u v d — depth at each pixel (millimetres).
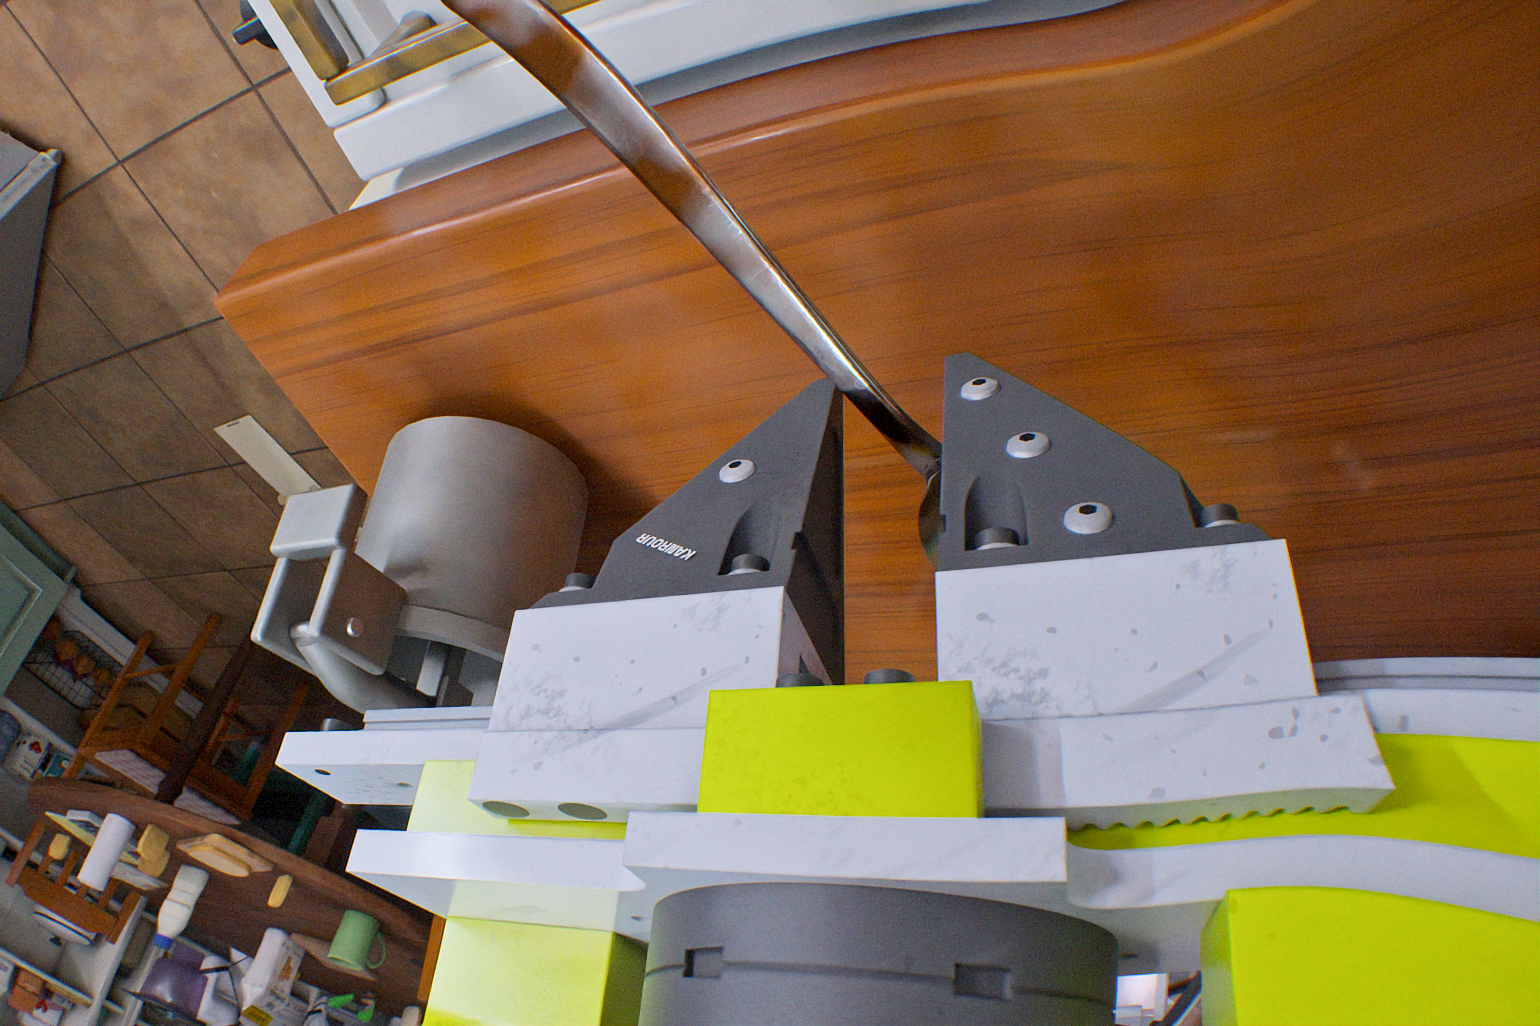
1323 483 260
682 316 287
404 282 305
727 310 280
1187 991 325
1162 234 219
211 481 2092
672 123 257
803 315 158
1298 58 180
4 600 2396
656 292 282
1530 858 73
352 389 353
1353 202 198
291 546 279
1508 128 188
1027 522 117
